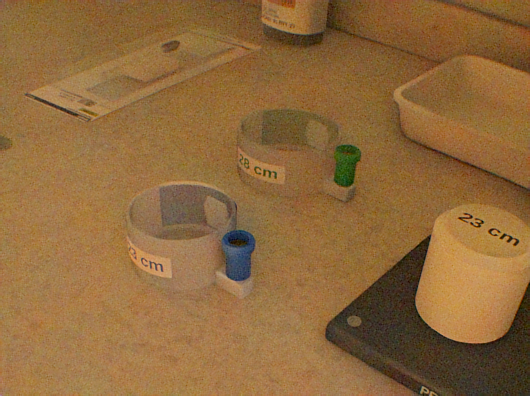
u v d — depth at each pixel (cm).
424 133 51.9
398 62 67.6
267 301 38.3
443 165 51.4
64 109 55.6
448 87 59.6
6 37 70.5
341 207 45.9
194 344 35.5
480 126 56.9
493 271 30.5
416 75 65.2
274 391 33.4
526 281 32.0
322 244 42.6
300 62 65.7
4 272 39.1
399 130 55.4
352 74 64.1
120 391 32.8
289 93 59.7
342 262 41.4
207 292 38.6
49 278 38.9
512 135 56.1
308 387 33.7
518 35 60.3
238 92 59.3
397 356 33.8
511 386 32.6
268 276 40.0
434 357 33.8
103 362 34.2
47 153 49.9
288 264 40.9
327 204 46.1
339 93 60.3
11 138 51.7
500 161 49.0
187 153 50.5
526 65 61.6
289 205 45.7
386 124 56.0
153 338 35.7
